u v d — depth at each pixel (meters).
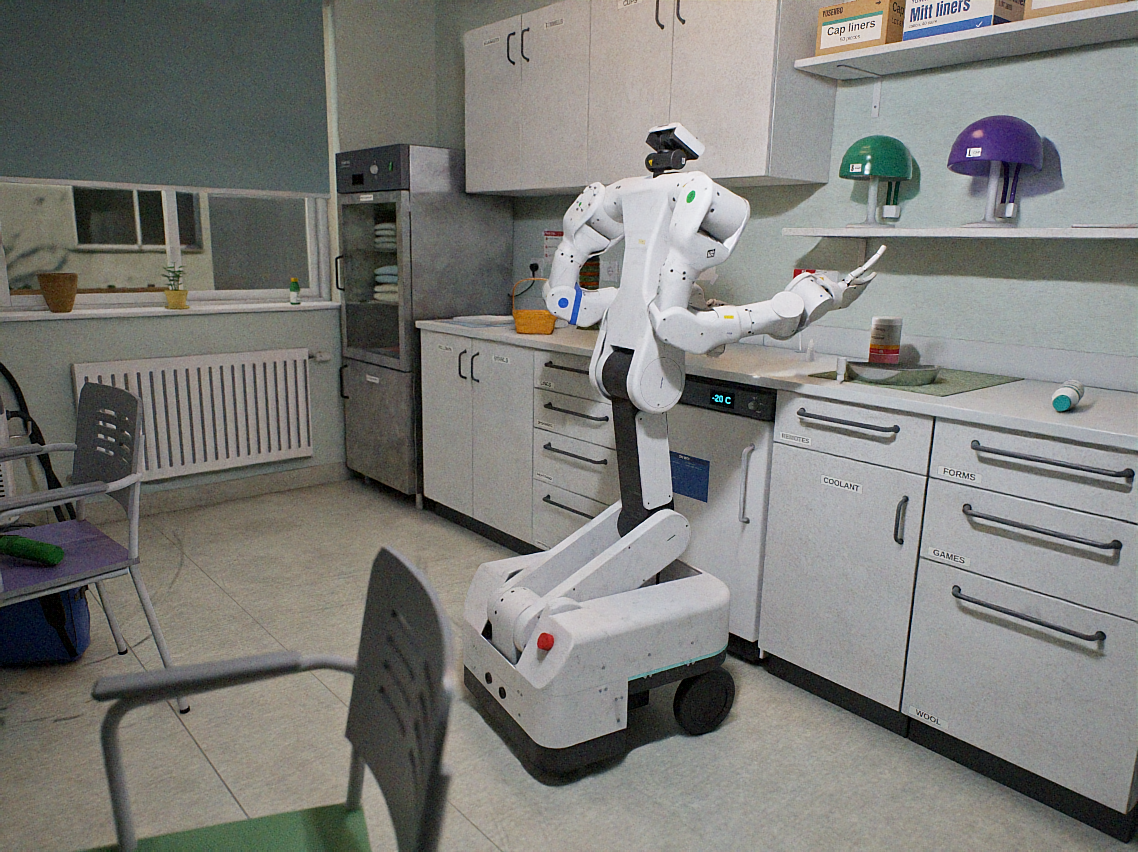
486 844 1.754
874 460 2.061
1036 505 1.785
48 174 3.349
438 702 0.809
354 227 4.031
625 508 2.229
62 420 3.489
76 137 3.389
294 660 1.149
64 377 3.466
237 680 1.128
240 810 1.843
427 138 4.354
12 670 2.414
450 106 4.251
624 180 2.128
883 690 2.123
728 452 2.421
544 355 2.999
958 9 2.109
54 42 3.286
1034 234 2.004
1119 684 1.706
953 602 1.953
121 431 2.188
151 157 3.579
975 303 2.393
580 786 1.947
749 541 2.404
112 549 2.141
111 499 3.665
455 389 3.479
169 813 1.830
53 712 2.206
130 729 2.137
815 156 2.620
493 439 3.313
